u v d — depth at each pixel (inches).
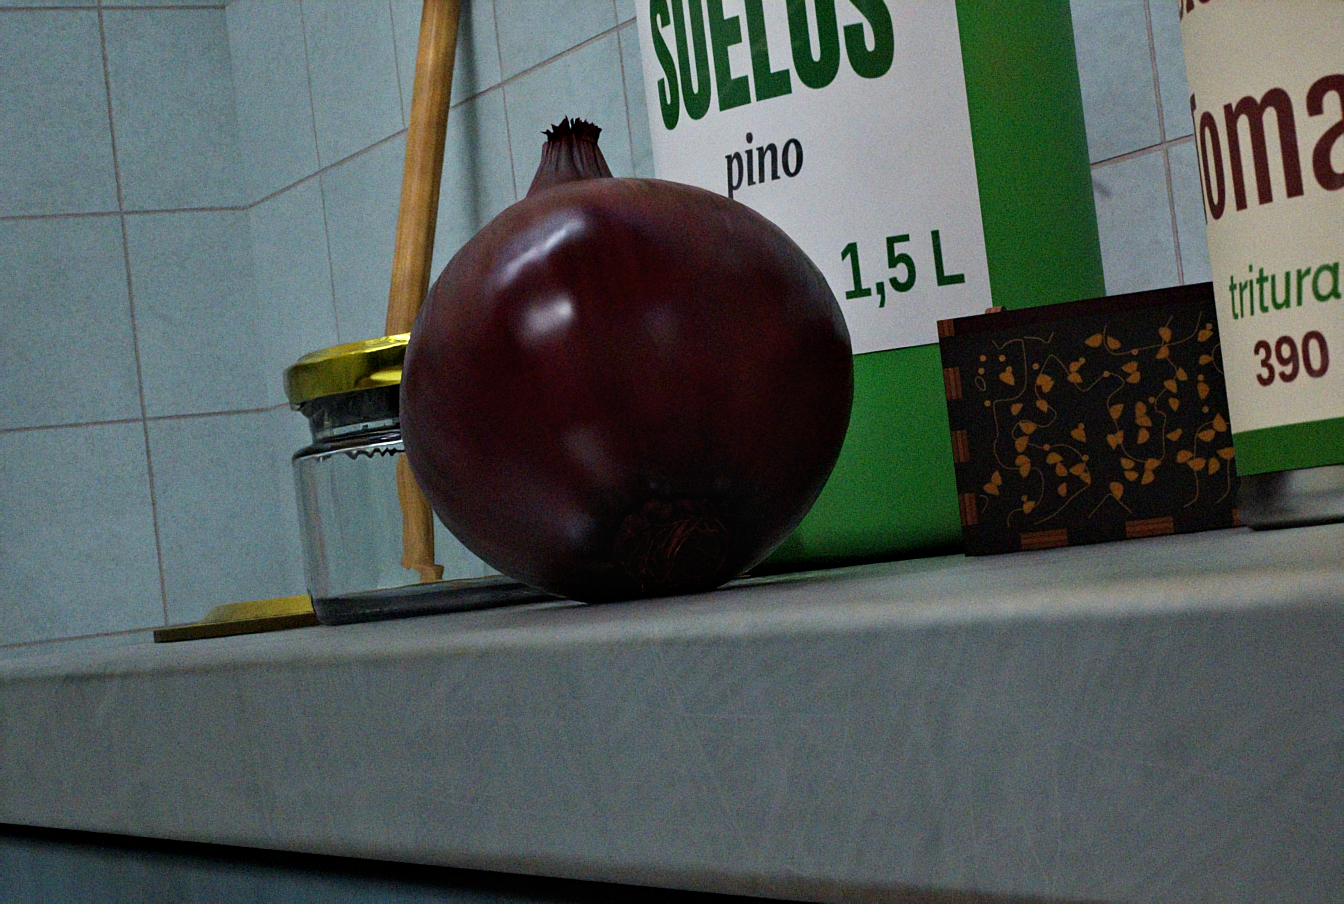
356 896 15.94
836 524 22.92
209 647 18.95
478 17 67.12
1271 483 15.23
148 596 79.23
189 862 18.56
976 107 22.60
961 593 9.89
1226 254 15.46
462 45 68.03
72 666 19.35
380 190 73.12
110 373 79.31
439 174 66.36
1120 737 8.99
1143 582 8.93
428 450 17.79
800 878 10.84
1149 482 18.61
